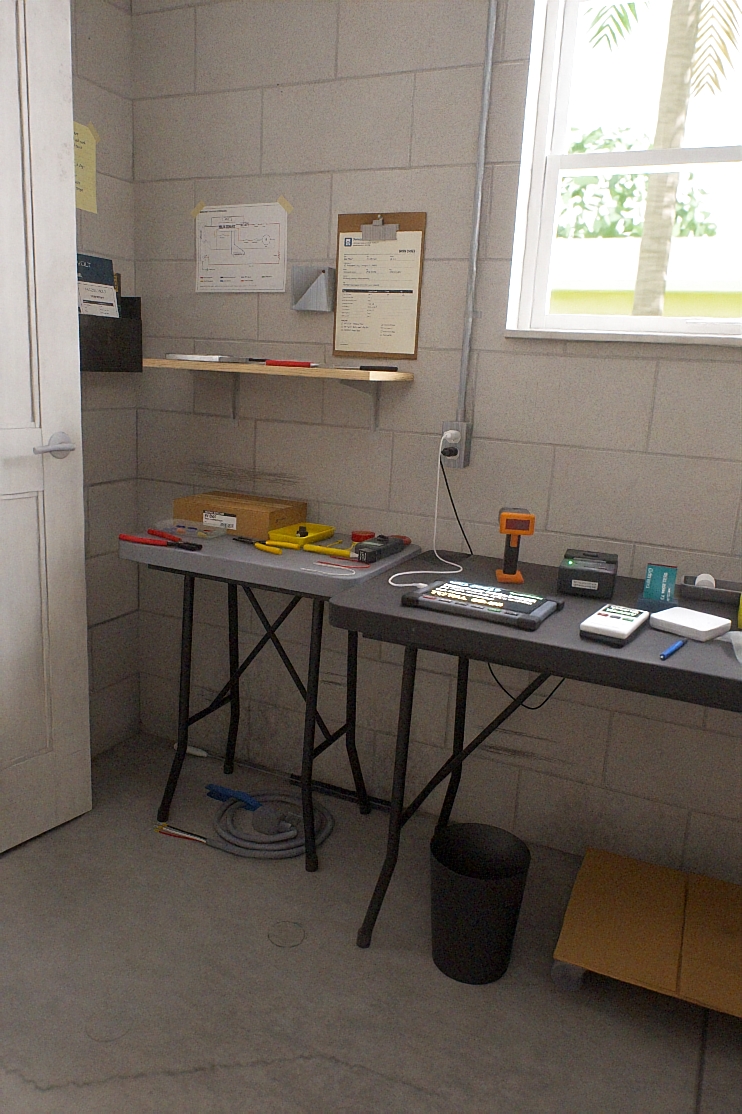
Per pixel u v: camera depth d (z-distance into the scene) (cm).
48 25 170.0
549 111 188.0
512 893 158.8
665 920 165.2
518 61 179.9
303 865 199.7
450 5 183.6
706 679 128.1
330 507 220.5
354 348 208.2
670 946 157.7
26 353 180.0
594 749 202.2
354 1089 138.9
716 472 178.7
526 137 184.4
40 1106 132.7
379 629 150.8
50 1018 150.2
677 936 160.6
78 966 163.2
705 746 190.8
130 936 172.3
